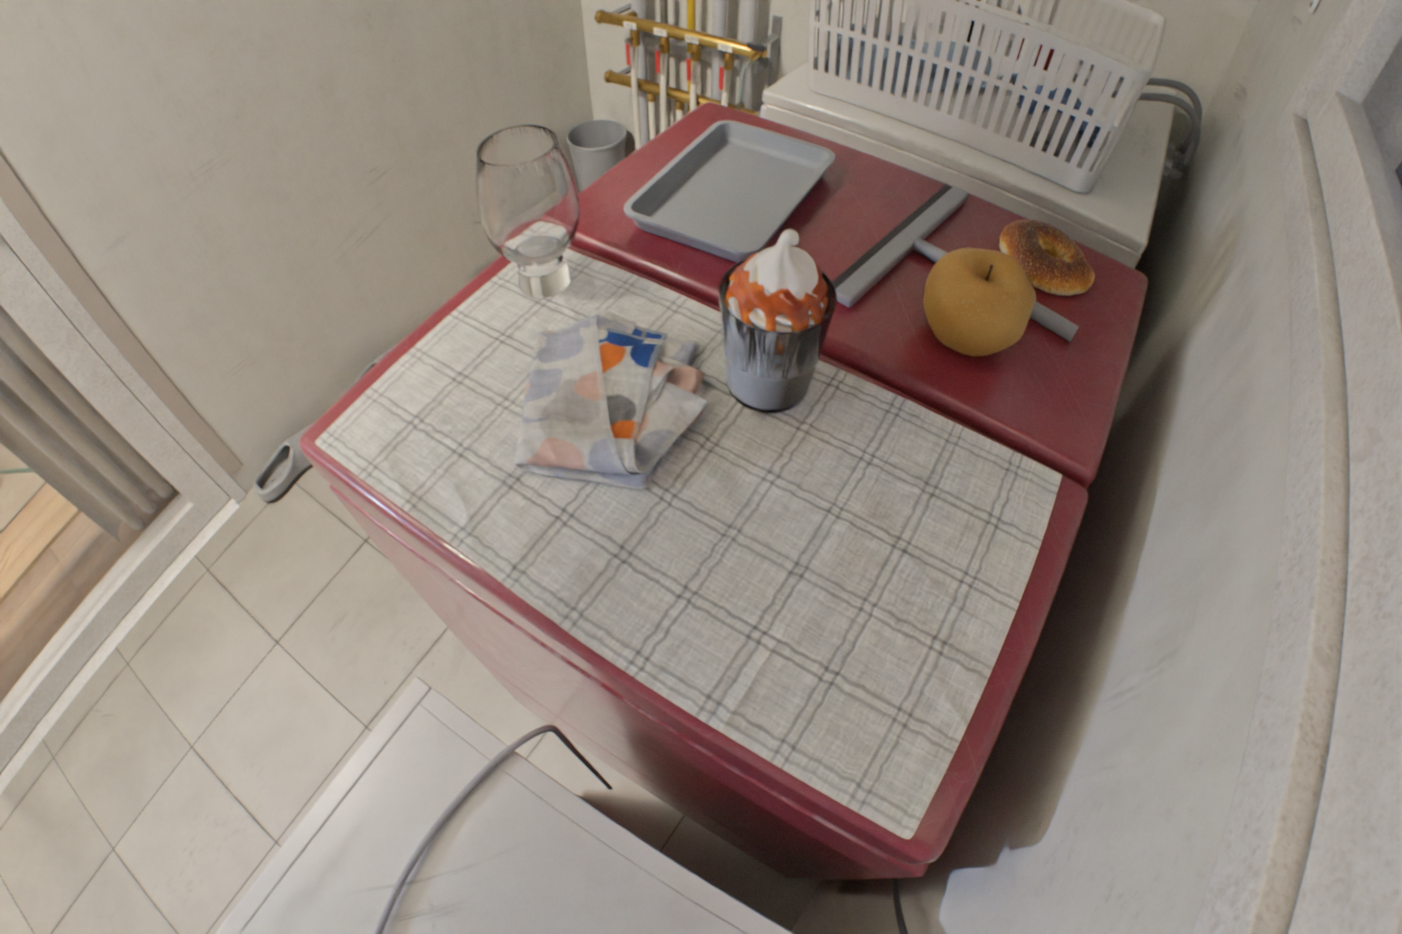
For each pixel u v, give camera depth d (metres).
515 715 1.263
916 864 0.437
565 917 0.457
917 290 0.638
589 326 0.584
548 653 0.532
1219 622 0.327
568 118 1.879
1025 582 0.477
